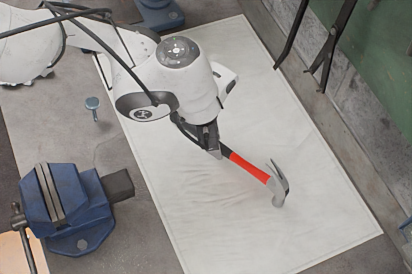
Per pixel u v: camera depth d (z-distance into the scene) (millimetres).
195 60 786
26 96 1184
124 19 1287
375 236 1064
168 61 781
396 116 869
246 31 1342
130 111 830
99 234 1006
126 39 860
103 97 1198
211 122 957
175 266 1000
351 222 1077
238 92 1235
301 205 1088
